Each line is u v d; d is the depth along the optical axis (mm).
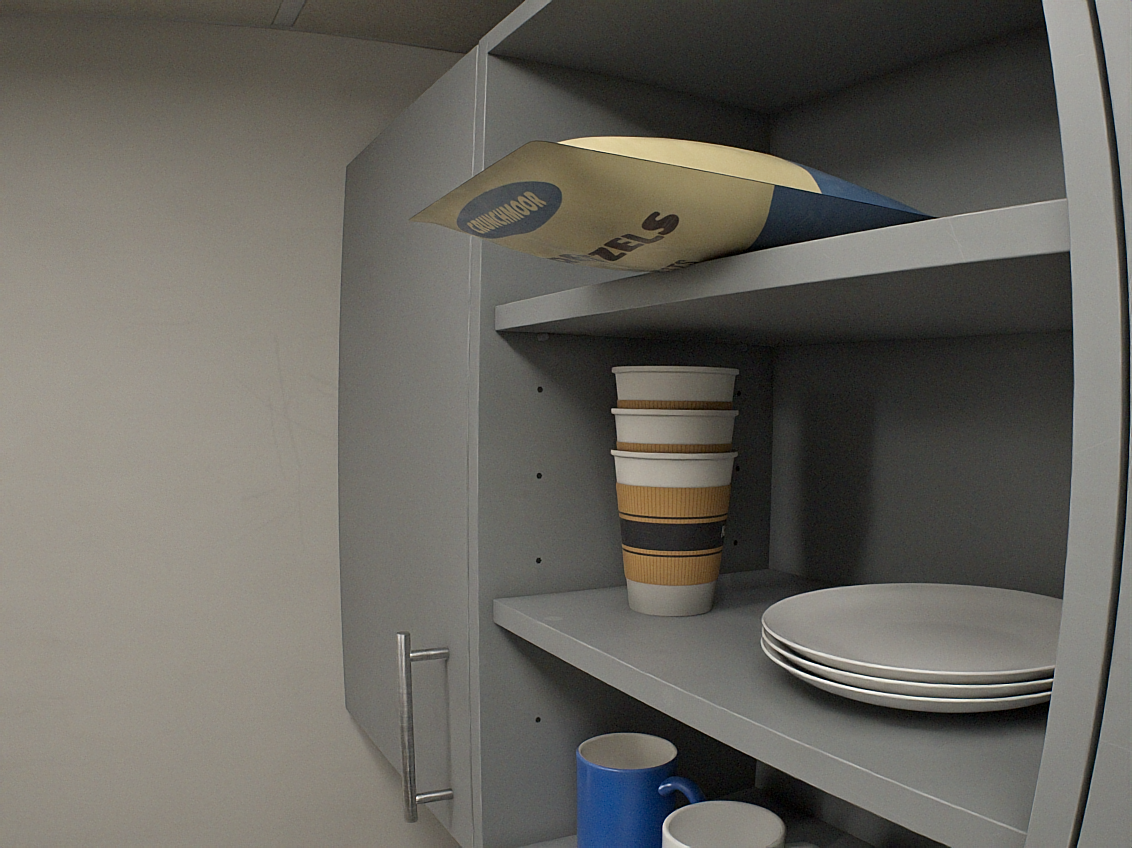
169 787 936
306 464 1018
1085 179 231
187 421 949
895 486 653
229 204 961
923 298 394
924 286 354
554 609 625
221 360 966
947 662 410
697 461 591
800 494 749
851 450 695
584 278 686
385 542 860
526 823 676
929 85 605
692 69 668
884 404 663
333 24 968
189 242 941
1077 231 236
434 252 732
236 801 977
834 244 348
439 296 720
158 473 933
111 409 905
